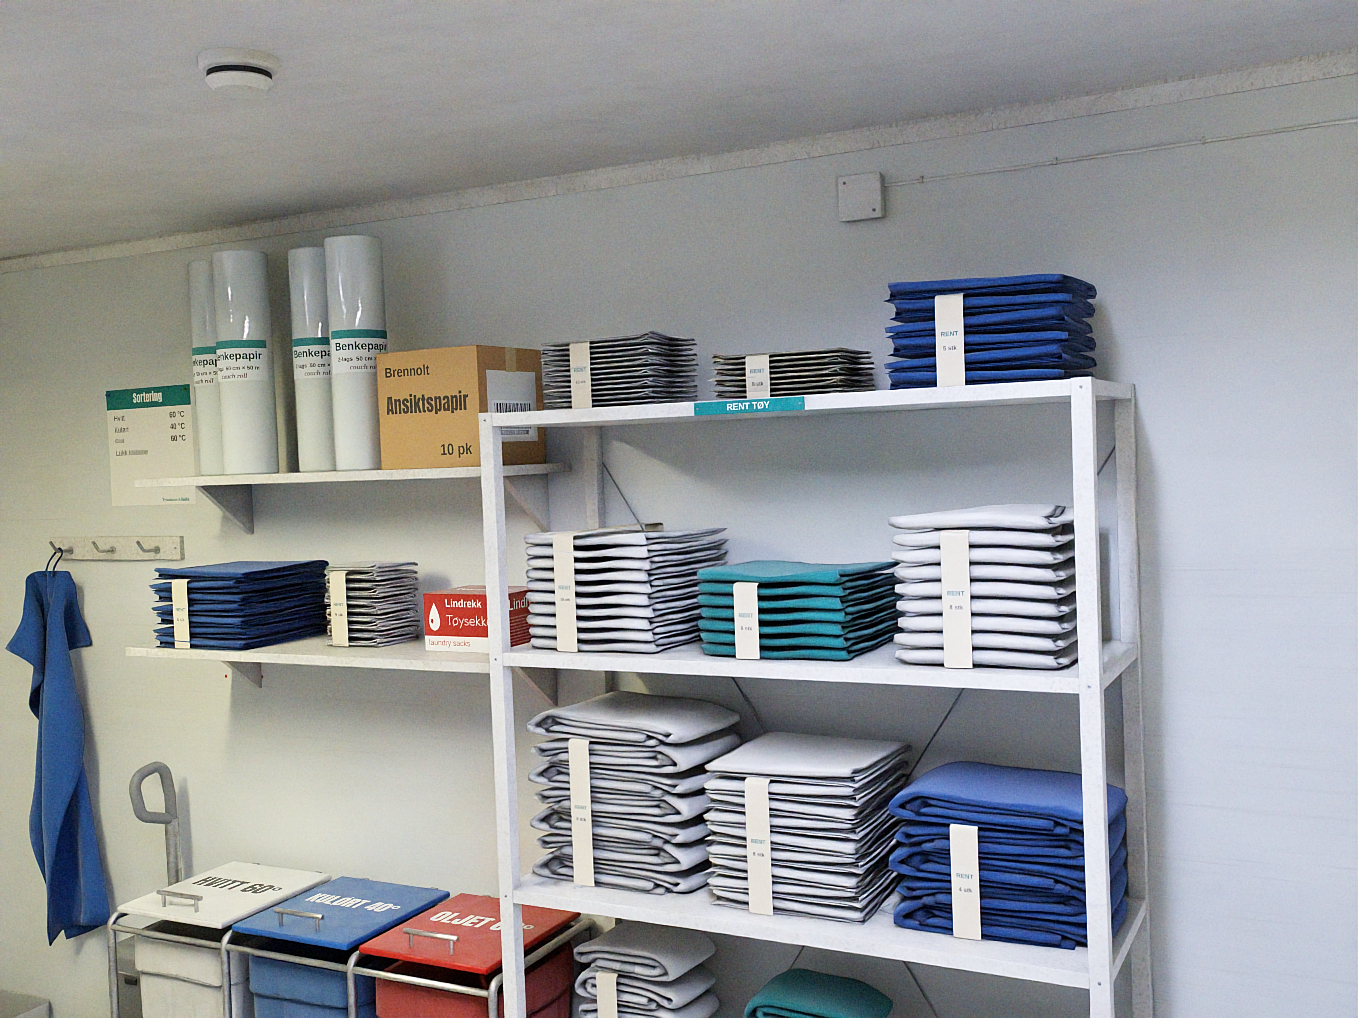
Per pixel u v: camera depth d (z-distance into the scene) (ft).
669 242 8.927
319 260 9.784
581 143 8.272
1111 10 6.135
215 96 6.954
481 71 6.666
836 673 7.146
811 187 8.443
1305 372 7.211
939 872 7.210
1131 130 7.549
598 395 8.407
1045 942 6.962
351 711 10.431
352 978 8.858
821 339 8.466
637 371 8.223
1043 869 6.962
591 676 9.397
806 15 6.003
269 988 9.313
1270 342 7.281
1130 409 7.529
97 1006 11.952
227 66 6.191
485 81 6.843
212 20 5.785
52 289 11.727
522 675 9.218
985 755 8.126
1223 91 7.297
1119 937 7.080
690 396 8.395
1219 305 7.387
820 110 7.700
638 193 9.015
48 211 9.836
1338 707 7.228
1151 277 7.541
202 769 11.210
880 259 8.260
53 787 11.386
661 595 7.950
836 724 8.562
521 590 9.062
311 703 10.617
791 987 8.016
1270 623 7.357
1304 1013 7.394
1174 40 6.651
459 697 9.941
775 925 7.426
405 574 9.667
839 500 8.469
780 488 8.652
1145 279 7.556
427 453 8.895
